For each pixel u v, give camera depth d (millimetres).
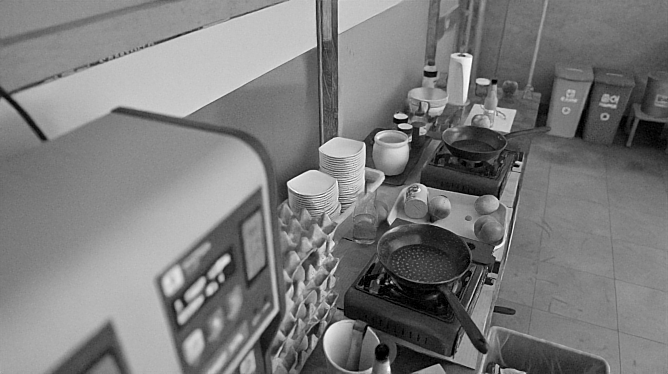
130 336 416
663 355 2067
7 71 594
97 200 449
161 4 817
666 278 2502
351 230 1490
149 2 838
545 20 4109
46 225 414
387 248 1190
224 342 568
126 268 403
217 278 524
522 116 2290
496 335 1605
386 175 1782
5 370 314
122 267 400
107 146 551
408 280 1046
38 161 519
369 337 976
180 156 527
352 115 4504
